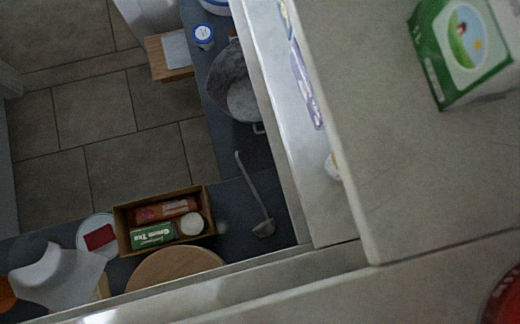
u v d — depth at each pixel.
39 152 2.115
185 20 1.347
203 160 2.107
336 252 0.521
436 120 0.272
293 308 0.242
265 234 1.105
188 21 1.346
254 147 1.237
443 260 0.249
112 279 1.139
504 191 0.260
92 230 1.166
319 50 0.285
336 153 0.279
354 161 0.264
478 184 0.261
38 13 2.323
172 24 1.936
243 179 1.212
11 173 2.074
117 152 2.116
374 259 0.253
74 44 2.273
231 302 0.505
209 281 0.512
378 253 0.250
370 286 0.245
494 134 0.269
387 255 0.249
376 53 0.284
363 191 0.259
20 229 2.016
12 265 1.147
